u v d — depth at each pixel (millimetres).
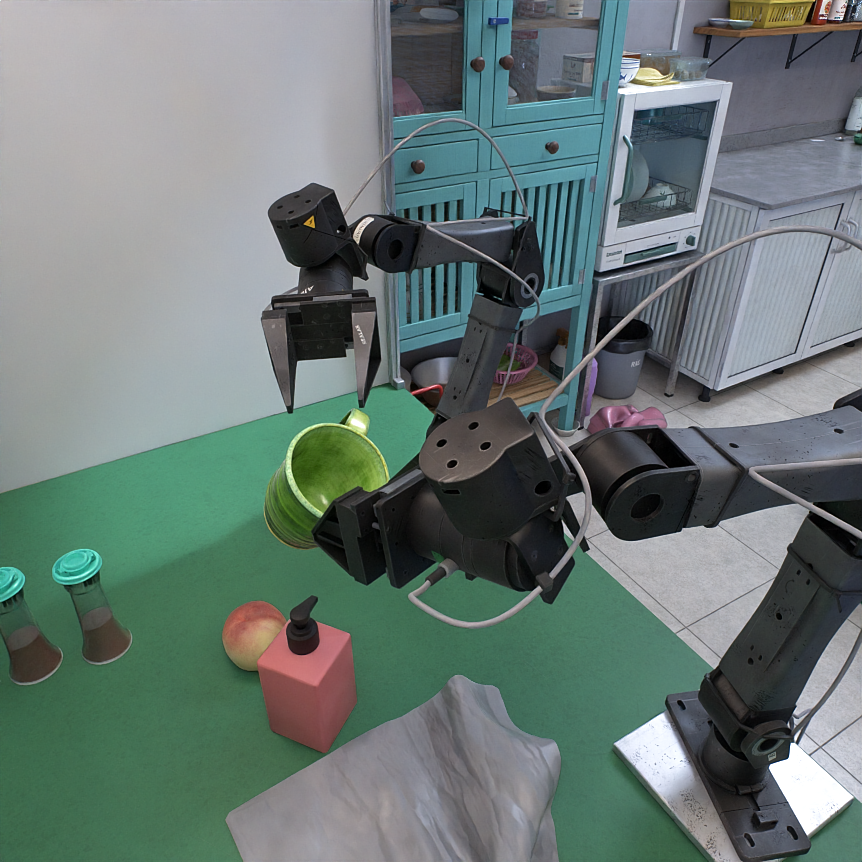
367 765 781
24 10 915
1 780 785
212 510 1167
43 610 988
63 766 798
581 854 721
